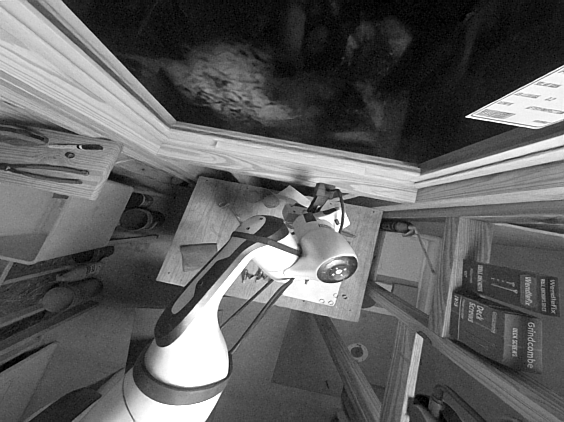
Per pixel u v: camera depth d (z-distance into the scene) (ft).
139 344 2.126
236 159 1.767
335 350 2.610
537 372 1.006
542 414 0.822
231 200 2.451
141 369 0.591
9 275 3.704
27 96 0.978
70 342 4.653
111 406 0.542
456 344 1.261
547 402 0.869
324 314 2.205
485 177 1.180
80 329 4.706
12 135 1.357
